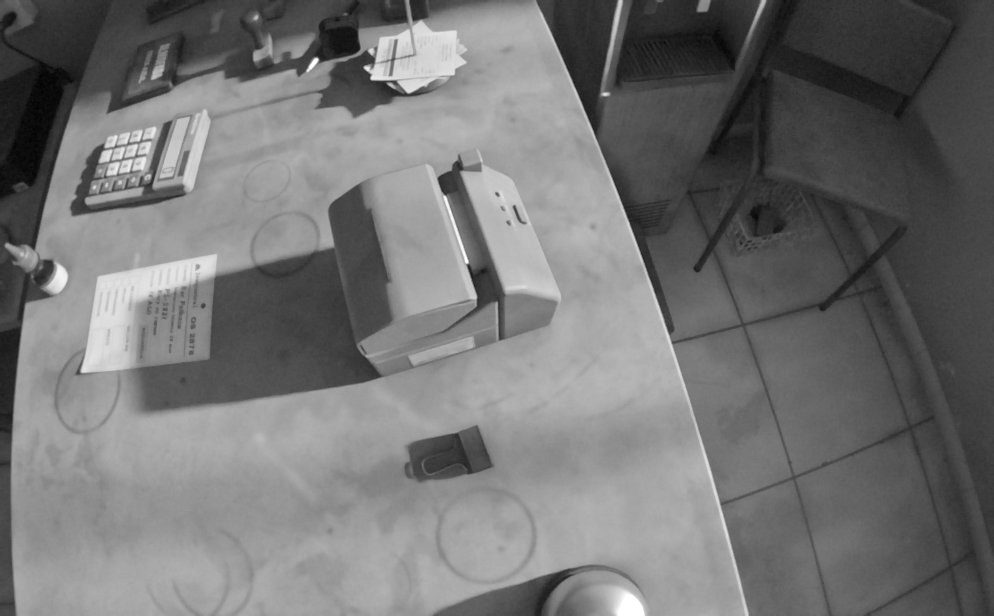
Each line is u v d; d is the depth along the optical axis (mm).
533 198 498
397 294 344
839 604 1130
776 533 1221
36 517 367
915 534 1189
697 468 398
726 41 955
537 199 497
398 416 417
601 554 373
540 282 381
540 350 439
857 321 1457
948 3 977
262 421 413
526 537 379
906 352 1413
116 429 406
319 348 439
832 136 1127
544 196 498
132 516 375
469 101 548
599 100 989
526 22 602
